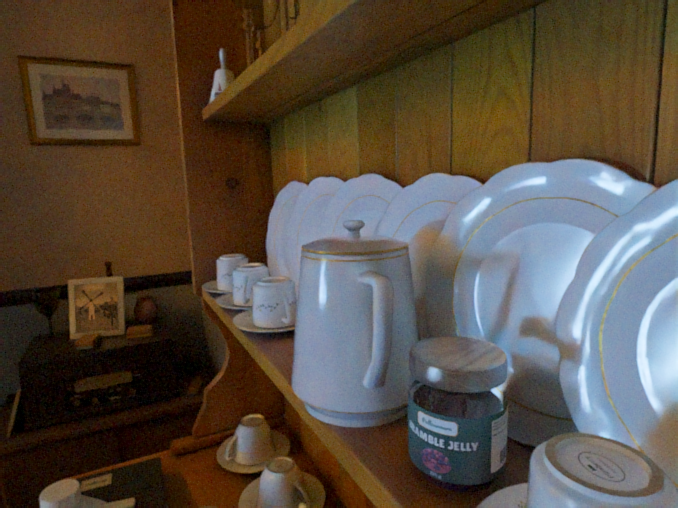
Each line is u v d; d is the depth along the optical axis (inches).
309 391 13.97
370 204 21.29
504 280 13.53
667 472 9.56
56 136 71.32
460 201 14.10
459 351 11.16
